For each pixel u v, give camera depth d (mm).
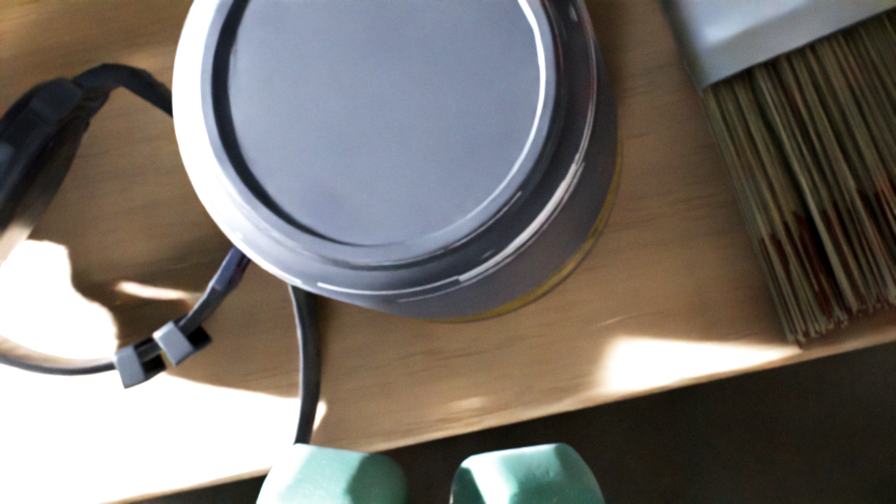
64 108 402
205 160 335
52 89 402
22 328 440
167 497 1332
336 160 331
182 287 436
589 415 1298
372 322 429
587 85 329
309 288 336
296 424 409
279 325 432
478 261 329
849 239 401
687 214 422
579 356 423
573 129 328
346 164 330
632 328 422
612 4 427
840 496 1271
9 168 395
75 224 440
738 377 1286
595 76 331
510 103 327
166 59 440
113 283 438
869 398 1274
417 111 329
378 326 429
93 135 441
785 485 1277
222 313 434
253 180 332
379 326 429
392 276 330
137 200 439
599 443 1295
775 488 1278
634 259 423
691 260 421
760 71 409
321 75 332
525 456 218
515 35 328
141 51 441
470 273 330
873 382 1274
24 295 441
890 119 403
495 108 328
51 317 440
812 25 402
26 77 445
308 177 331
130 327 437
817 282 400
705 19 406
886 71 402
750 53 403
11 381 440
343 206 330
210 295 408
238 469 431
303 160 331
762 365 419
